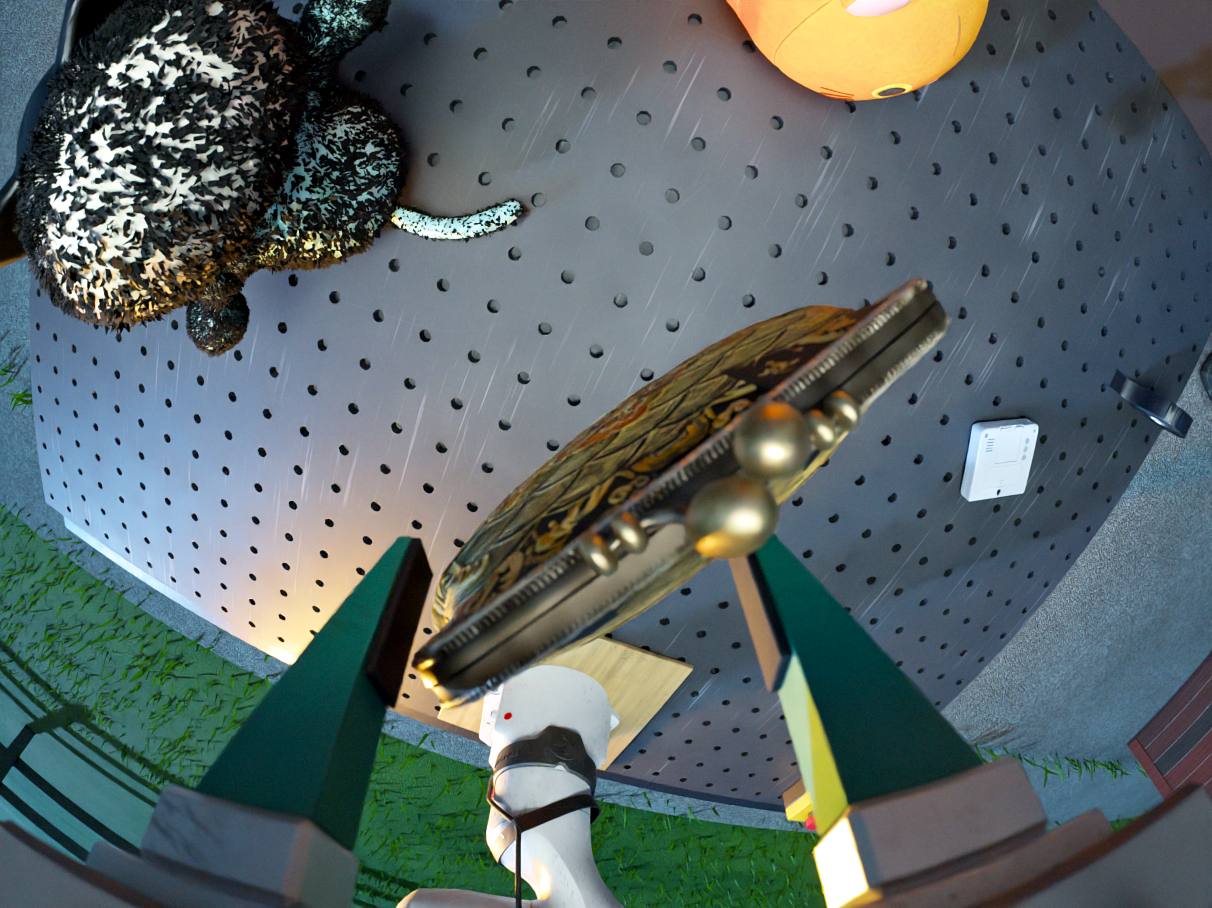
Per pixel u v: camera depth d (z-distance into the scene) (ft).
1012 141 1.178
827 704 0.200
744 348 0.367
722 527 0.184
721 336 1.499
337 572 1.905
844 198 1.311
